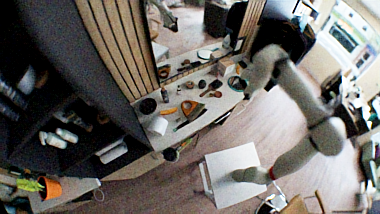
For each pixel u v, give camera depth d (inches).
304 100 9.53
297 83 9.87
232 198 26.81
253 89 19.26
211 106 36.07
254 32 41.11
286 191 47.78
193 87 39.13
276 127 68.16
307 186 47.64
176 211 43.24
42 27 2.48
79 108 19.01
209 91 38.77
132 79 26.27
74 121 13.47
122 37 17.13
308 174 51.73
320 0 47.19
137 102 32.56
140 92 30.96
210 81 40.93
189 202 46.05
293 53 32.74
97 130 17.38
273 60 11.37
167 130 31.51
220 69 41.34
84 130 16.97
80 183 20.48
